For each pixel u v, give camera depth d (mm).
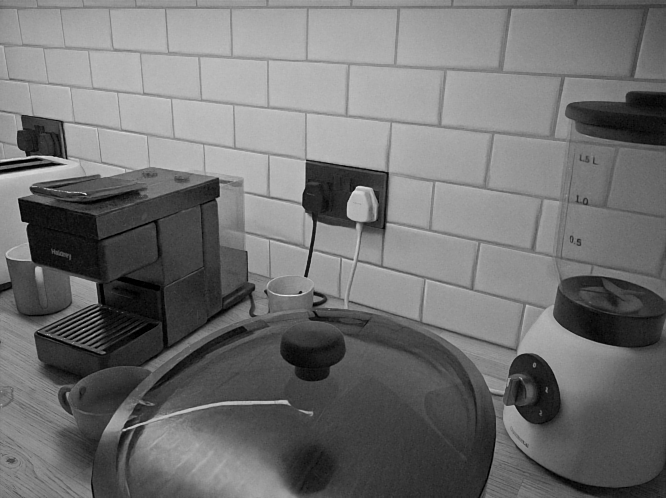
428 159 795
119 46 1060
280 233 981
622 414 520
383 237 874
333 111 855
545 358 560
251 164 971
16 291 845
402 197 835
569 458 549
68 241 648
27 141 1255
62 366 704
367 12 782
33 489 531
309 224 941
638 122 446
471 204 780
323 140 879
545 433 561
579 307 540
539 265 754
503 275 785
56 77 1187
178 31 972
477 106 738
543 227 737
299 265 979
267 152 945
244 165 980
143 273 748
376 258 890
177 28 972
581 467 546
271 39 877
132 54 1048
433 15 734
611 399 519
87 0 1070
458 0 712
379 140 828
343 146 863
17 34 1217
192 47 966
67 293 882
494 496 544
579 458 544
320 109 866
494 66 712
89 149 1197
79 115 1182
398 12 760
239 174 992
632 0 616
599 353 526
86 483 541
